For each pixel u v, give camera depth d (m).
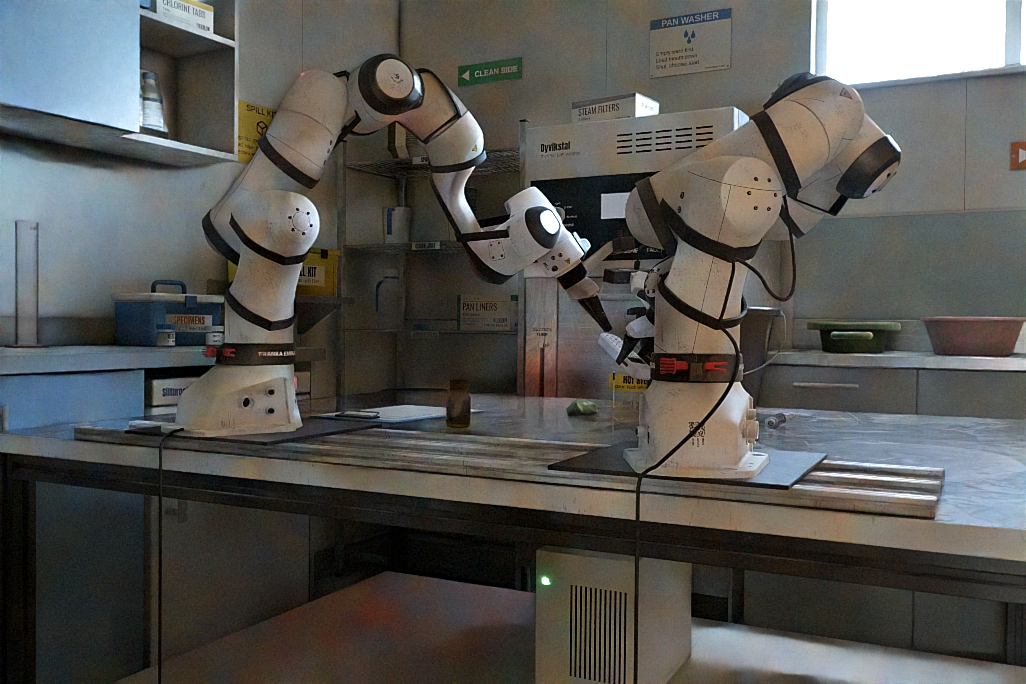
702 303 1.169
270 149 1.539
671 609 1.947
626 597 1.750
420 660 2.042
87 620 2.038
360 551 3.650
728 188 1.104
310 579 2.695
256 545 2.478
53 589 1.966
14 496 1.650
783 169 1.224
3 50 2.108
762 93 3.208
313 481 1.339
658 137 2.759
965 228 2.903
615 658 1.761
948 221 2.927
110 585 2.087
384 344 3.899
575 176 2.893
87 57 2.294
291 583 2.597
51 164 2.572
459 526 1.245
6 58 2.114
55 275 2.589
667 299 1.189
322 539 3.581
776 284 3.109
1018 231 2.833
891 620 2.478
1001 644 2.352
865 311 3.049
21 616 1.678
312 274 3.215
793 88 1.307
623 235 2.814
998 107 2.858
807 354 2.558
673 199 1.180
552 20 3.597
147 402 2.187
